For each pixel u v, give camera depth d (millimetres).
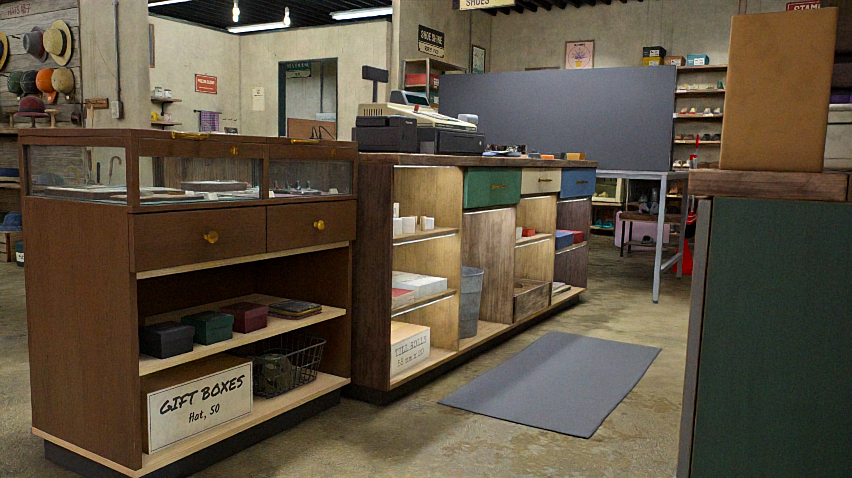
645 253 6694
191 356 1779
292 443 2060
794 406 860
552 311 3881
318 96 10859
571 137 4429
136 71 4689
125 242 1580
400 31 7266
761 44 899
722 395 905
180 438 1818
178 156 1651
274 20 9847
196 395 1850
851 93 2401
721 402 907
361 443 2074
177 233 1671
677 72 7849
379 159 2261
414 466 1929
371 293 2334
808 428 854
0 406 2290
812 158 879
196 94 7888
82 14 4958
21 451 1956
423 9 7626
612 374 2798
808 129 880
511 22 8976
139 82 4702
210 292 2385
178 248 1678
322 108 10839
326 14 9348
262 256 1960
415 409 2367
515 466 1946
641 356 3074
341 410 2339
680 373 2860
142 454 1741
